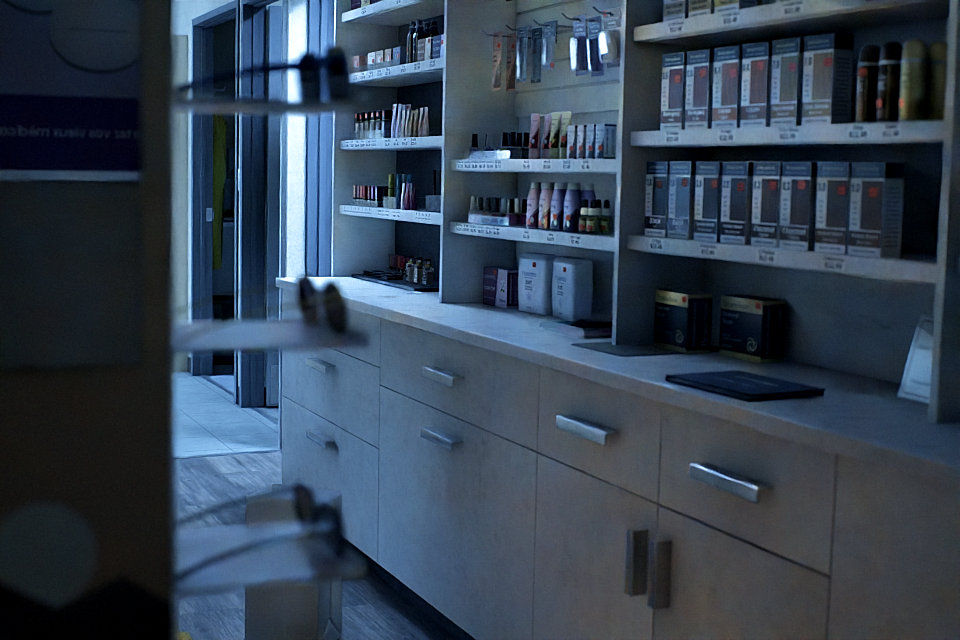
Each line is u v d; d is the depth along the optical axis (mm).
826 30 2628
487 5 3862
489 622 3210
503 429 3114
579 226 3222
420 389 3576
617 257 2978
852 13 2353
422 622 3708
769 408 2210
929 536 1859
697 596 2394
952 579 1820
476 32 3856
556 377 2868
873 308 2569
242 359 6986
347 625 3669
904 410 2215
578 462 2787
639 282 3005
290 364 4673
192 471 5505
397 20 4627
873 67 2285
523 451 3021
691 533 2407
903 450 1880
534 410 2966
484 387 3204
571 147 3249
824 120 2396
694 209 2798
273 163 6894
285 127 5837
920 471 1838
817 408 2219
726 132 2626
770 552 2200
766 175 2558
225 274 8960
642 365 2691
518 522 3053
